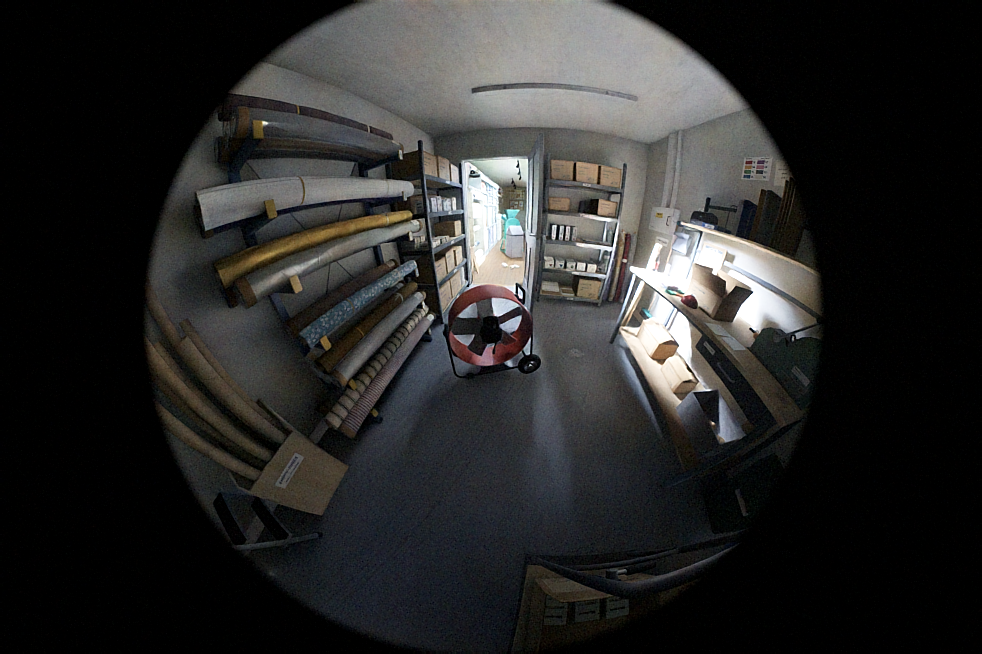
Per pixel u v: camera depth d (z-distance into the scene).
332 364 0.859
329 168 0.867
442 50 0.513
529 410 1.277
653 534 0.421
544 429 1.137
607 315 2.326
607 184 1.665
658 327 1.329
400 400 1.361
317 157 0.663
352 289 1.159
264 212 0.385
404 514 0.680
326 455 0.718
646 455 0.829
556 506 0.709
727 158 0.505
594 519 0.603
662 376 1.125
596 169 1.609
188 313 0.259
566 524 0.615
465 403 1.353
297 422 0.832
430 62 0.609
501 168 4.352
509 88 0.933
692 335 1.188
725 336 0.529
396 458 0.966
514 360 1.728
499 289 1.337
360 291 1.025
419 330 1.770
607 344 1.829
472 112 1.412
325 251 0.705
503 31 0.378
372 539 0.527
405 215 1.380
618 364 1.569
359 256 1.373
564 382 1.469
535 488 0.814
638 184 1.795
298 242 0.594
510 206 8.947
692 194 1.017
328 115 0.479
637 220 2.071
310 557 0.324
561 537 0.561
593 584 0.115
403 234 1.329
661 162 1.321
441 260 2.086
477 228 4.090
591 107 1.067
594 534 0.534
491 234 5.890
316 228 0.682
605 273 2.303
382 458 0.953
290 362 0.837
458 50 0.527
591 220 2.282
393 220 1.249
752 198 0.427
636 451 0.874
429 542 0.566
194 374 0.272
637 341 1.516
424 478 0.875
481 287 1.351
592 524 0.583
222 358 0.423
